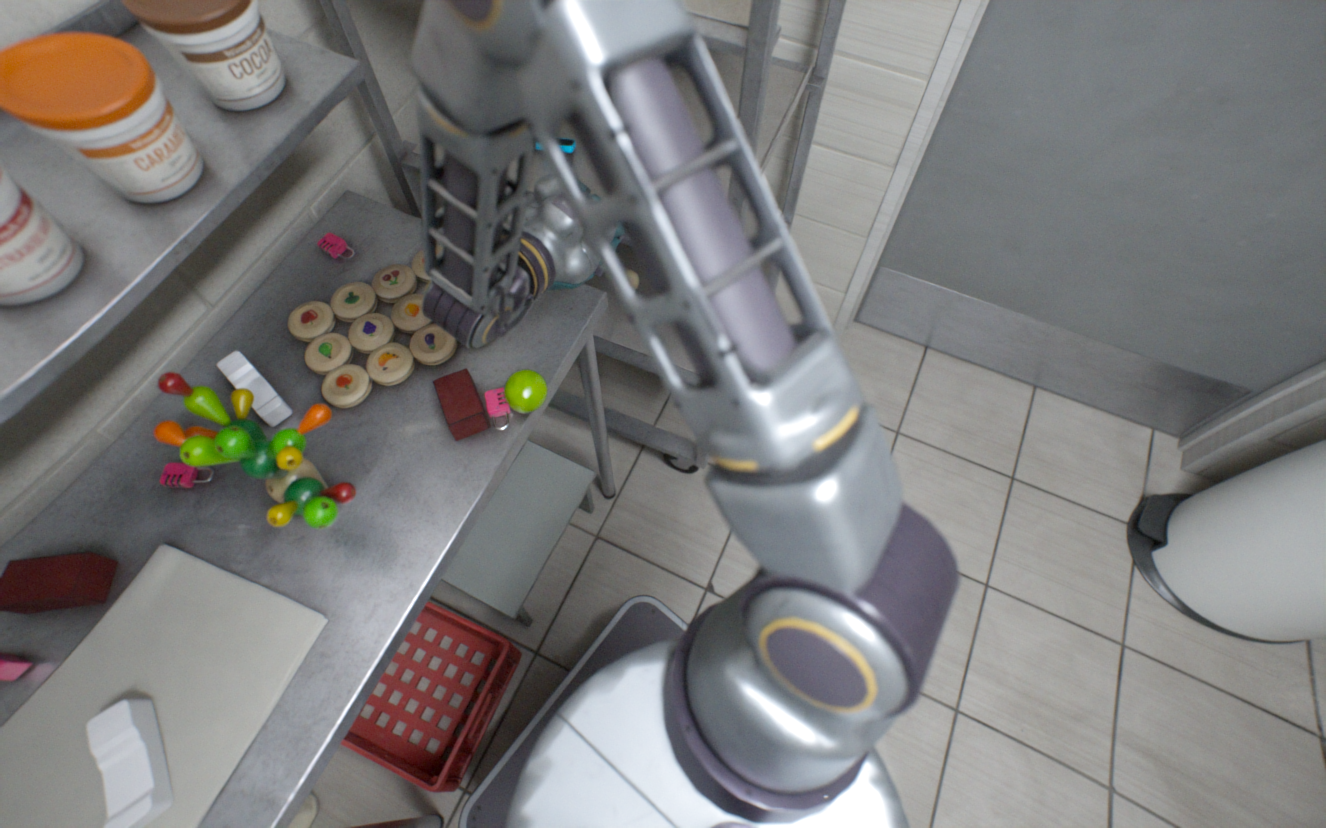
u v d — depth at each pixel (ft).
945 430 6.391
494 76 1.518
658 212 1.311
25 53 2.161
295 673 2.832
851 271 5.992
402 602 2.957
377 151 4.263
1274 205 4.432
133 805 2.545
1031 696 5.340
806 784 1.915
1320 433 5.313
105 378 3.230
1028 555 5.844
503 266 2.491
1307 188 4.309
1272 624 5.223
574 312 3.651
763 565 1.630
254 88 2.518
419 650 5.544
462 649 5.542
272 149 2.497
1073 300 5.583
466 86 1.580
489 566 5.126
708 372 1.506
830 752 1.763
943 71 4.279
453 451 3.282
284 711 2.767
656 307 1.450
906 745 5.188
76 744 2.741
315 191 3.933
